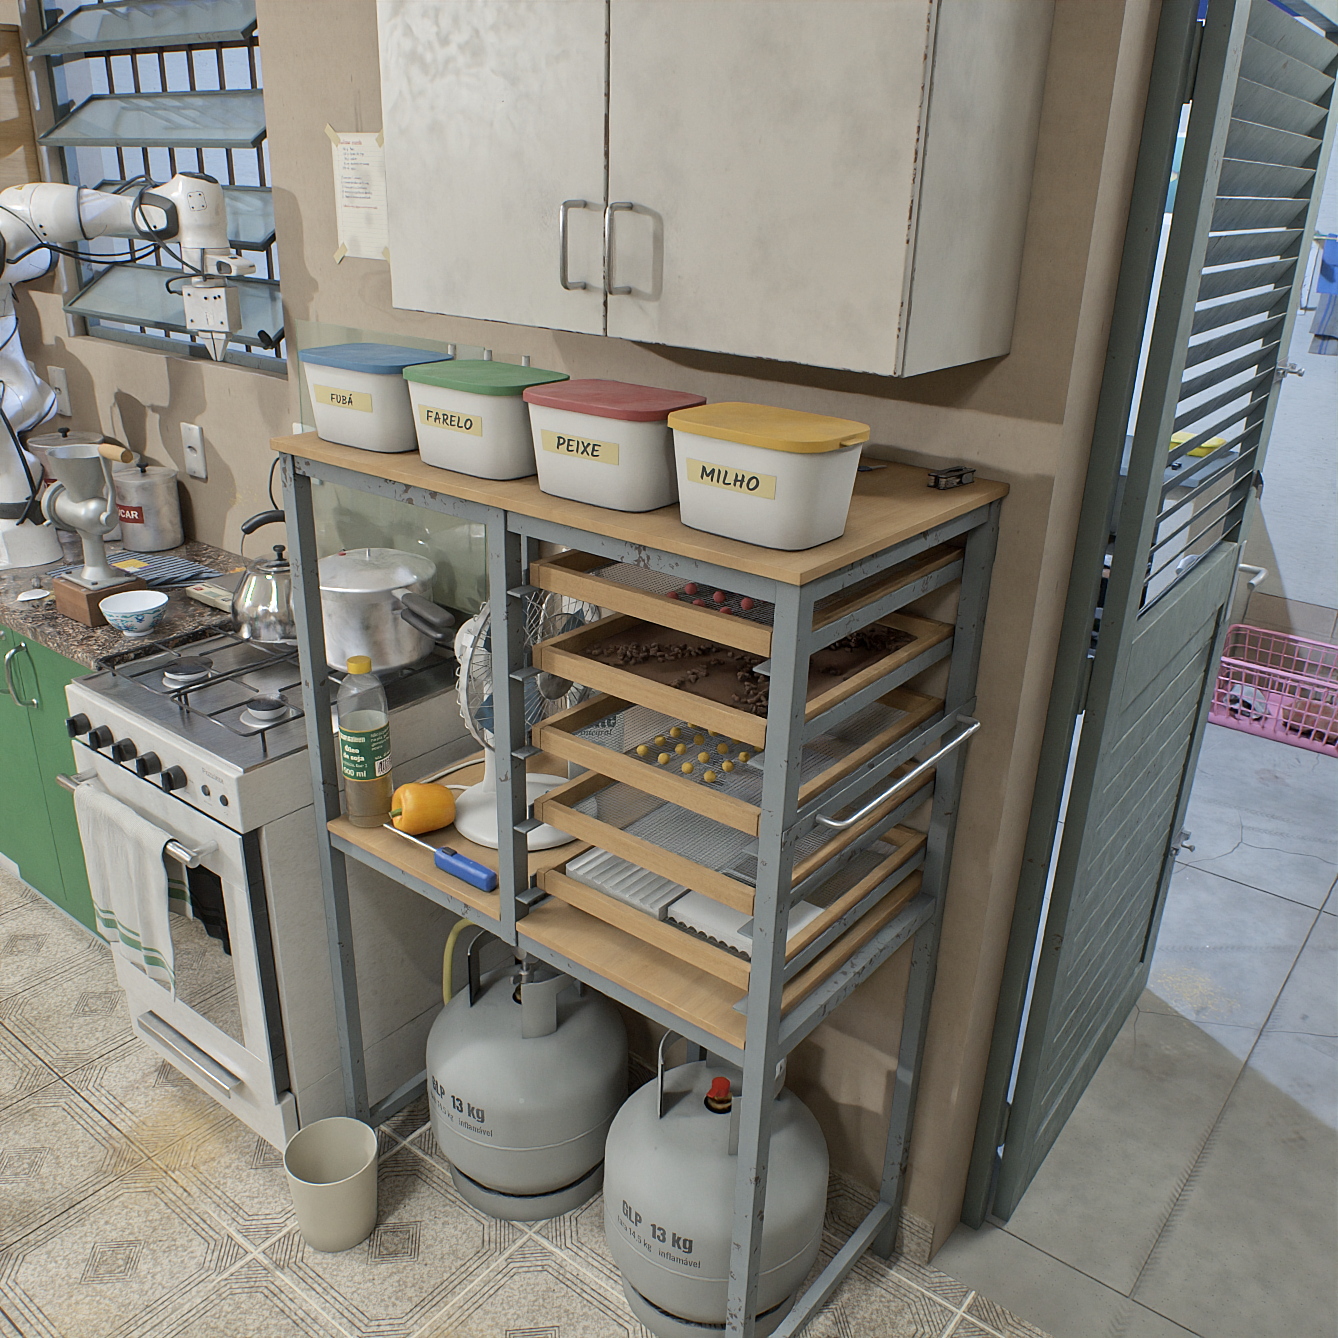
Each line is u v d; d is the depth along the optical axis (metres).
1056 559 1.594
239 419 2.571
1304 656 4.308
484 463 1.459
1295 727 4.076
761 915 1.353
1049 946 1.903
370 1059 2.207
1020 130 1.352
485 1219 2.110
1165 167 1.431
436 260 1.641
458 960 2.335
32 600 2.409
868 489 1.486
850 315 1.283
